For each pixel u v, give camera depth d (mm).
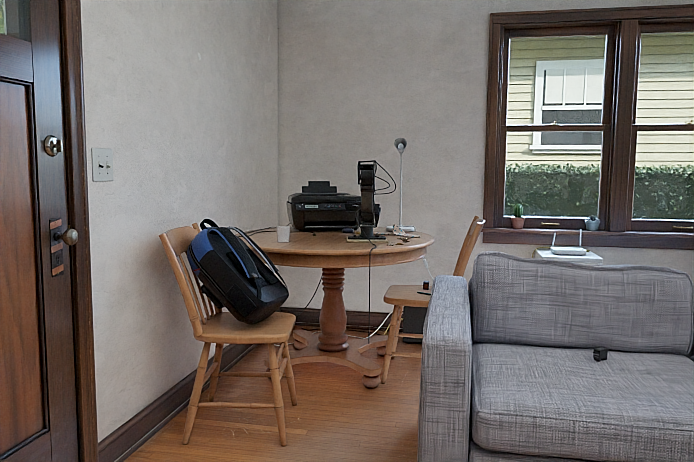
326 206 3267
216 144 2918
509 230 3624
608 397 1663
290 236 3030
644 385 1791
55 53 1748
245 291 2245
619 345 2080
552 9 3493
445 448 1632
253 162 3452
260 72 3527
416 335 3227
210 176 2859
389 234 3127
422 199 3765
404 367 3160
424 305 2834
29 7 1641
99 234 1984
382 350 3323
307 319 3988
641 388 1760
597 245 3566
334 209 3261
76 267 1852
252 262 2322
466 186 3702
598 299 2074
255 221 3516
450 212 3739
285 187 3940
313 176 3893
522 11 3505
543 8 3503
